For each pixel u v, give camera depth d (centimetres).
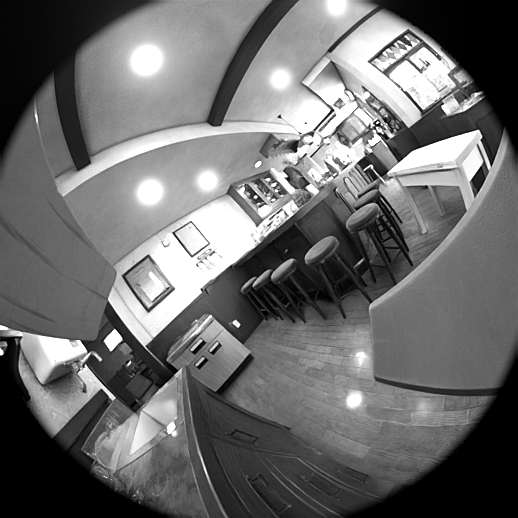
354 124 314.2
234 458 13.3
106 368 224.1
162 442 12.9
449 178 34.2
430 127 69.5
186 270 220.1
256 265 237.8
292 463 16.6
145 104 64.0
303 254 164.0
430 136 78.0
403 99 71.4
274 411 79.0
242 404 102.8
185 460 8.1
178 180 157.9
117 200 101.0
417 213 95.0
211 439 17.5
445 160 28.9
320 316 150.4
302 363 110.8
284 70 104.2
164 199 165.9
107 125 52.3
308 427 52.5
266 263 217.9
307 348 123.4
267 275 180.1
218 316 218.4
